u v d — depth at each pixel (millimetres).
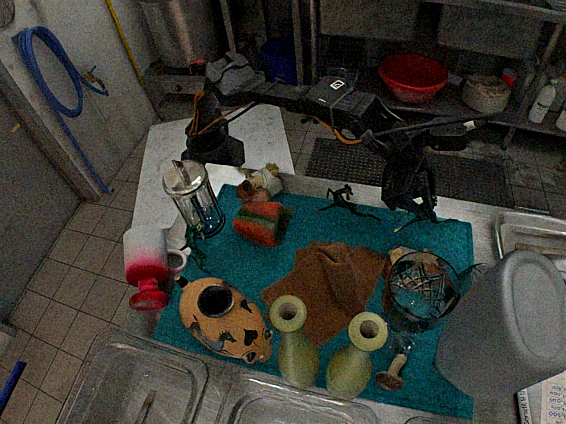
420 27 1886
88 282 1560
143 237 536
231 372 467
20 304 1519
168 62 1905
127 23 1801
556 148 1757
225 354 431
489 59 1892
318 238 581
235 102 608
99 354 1338
